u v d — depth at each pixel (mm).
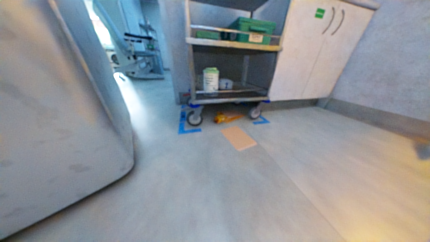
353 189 417
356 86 972
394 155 592
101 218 316
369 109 912
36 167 245
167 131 720
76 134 273
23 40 189
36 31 197
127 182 411
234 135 703
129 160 413
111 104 401
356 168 506
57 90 231
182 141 634
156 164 487
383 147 650
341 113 1082
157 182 415
